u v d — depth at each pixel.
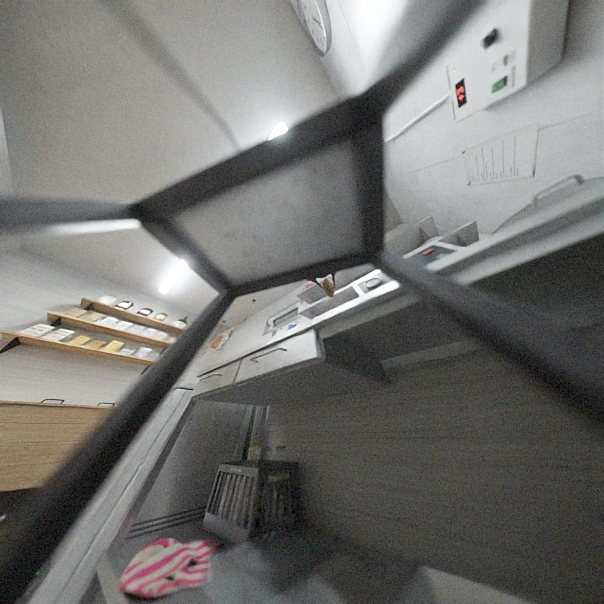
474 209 0.902
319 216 0.314
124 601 0.333
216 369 0.876
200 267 0.369
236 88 1.047
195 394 0.814
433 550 0.421
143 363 1.908
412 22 0.104
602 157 0.452
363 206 0.289
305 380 0.593
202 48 0.937
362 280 0.636
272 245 0.361
